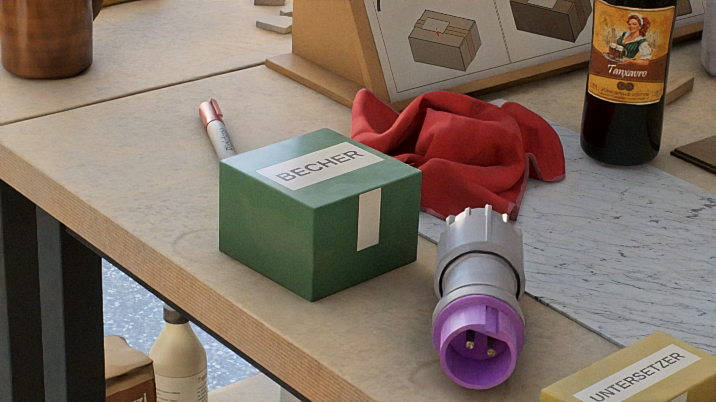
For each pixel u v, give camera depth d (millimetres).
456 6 1460
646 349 986
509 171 1262
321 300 1111
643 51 1278
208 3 1675
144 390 1788
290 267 1113
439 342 1018
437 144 1256
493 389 1015
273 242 1120
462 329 986
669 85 1477
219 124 1347
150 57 1525
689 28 1609
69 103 1415
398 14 1421
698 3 1640
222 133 1329
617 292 1132
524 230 1215
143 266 1191
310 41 1502
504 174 1259
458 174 1218
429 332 1077
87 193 1250
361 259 1127
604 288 1137
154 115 1397
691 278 1155
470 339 994
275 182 1112
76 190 1255
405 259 1159
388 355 1048
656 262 1176
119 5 1659
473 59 1464
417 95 1423
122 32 1585
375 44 1404
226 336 1122
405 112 1301
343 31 1460
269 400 2122
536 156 1317
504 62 1484
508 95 1472
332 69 1486
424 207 1234
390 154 1331
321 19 1481
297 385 1066
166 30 1595
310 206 1081
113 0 1654
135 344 2634
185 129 1372
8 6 1437
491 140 1263
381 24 1410
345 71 1471
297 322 1082
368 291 1125
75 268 1378
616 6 1267
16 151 1318
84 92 1439
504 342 1022
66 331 1396
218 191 1263
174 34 1586
